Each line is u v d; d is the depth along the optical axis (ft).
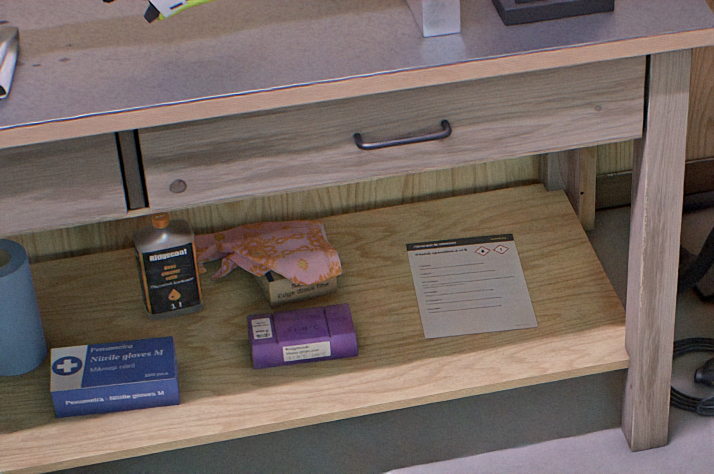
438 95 9.895
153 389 11.156
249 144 9.774
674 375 12.519
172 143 9.646
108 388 11.094
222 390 11.365
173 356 11.270
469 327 11.804
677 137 10.483
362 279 12.154
